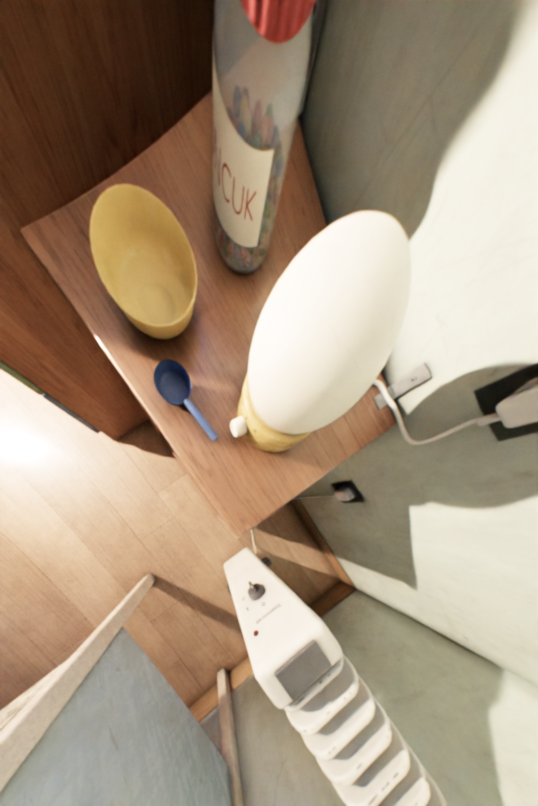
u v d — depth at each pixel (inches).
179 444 10.55
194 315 10.29
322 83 9.92
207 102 10.01
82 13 9.96
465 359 9.66
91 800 12.35
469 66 7.71
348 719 12.24
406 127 8.68
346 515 23.32
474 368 9.62
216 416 10.74
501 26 7.34
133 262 9.40
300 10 6.67
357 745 12.55
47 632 30.74
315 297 5.01
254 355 6.61
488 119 7.69
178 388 10.27
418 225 9.09
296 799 20.01
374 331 5.17
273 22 6.62
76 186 11.77
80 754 12.75
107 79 10.80
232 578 23.08
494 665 19.96
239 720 27.99
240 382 10.81
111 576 31.42
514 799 15.67
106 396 22.22
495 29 7.39
